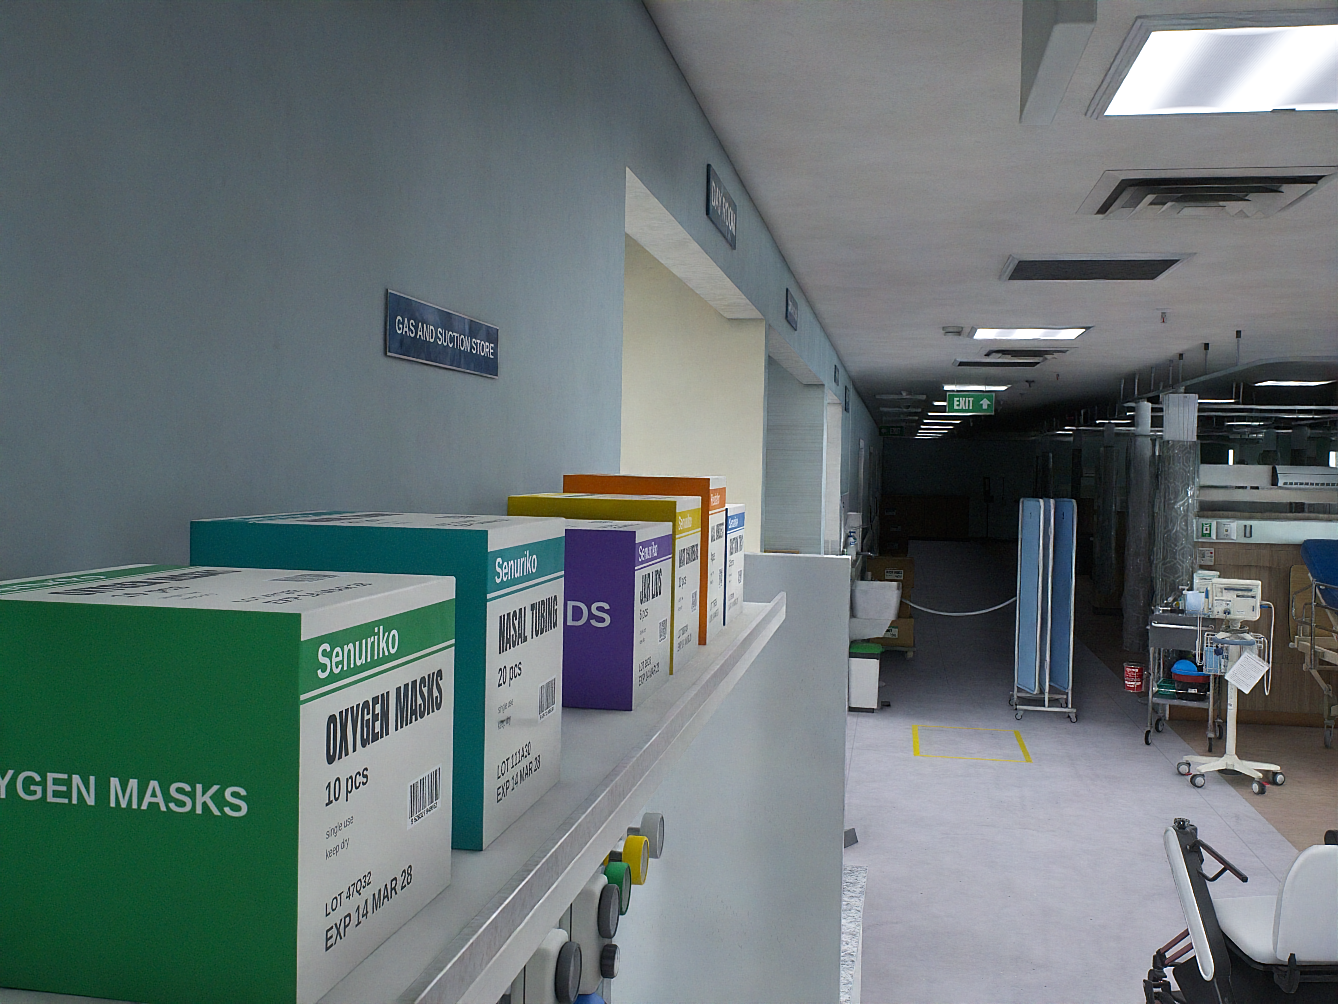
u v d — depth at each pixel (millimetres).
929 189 3446
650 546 1134
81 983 495
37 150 645
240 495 852
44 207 651
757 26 2187
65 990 496
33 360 646
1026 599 9826
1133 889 5774
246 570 637
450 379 1244
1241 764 7695
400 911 572
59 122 661
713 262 2949
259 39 862
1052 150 2997
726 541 1656
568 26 1640
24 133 635
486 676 686
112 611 488
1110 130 2810
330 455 985
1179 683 8777
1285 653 9592
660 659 1191
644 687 1124
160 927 488
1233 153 2990
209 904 483
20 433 637
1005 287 5285
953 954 4960
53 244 659
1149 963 4910
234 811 481
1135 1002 4547
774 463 7402
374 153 1053
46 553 659
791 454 7384
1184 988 4051
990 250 4393
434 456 1206
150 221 743
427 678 597
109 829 491
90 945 493
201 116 793
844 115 2733
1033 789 7538
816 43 2269
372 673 536
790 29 2199
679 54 2346
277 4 885
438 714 611
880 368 9831
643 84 2113
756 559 2140
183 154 775
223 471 830
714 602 1540
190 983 486
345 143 998
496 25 1355
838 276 5072
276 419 899
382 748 548
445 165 1215
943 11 2097
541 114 1529
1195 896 3893
